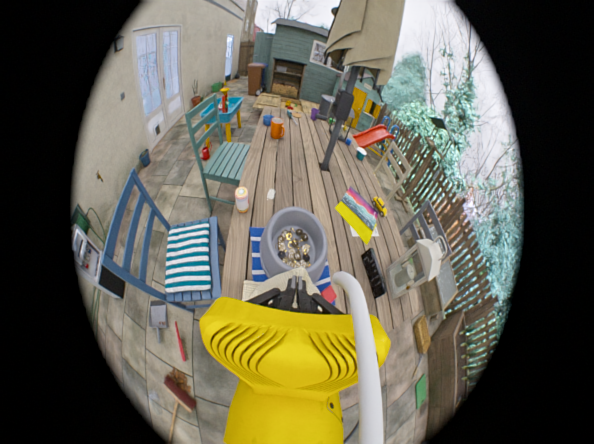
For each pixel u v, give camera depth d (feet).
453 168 9.158
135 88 1.918
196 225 2.200
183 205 3.966
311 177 2.313
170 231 1.949
